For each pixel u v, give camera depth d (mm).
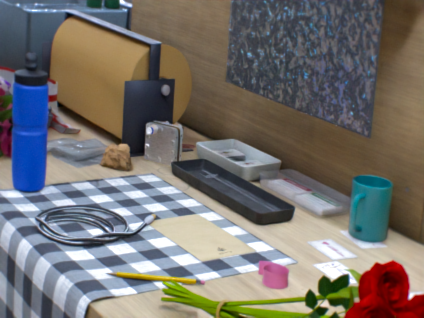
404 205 1877
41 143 1910
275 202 1954
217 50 2409
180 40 2558
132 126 2230
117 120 2276
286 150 2190
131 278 1562
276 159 2182
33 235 1690
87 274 1553
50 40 4689
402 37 1853
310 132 2112
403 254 1779
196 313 1461
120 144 2137
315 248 1770
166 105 2271
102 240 1684
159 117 2267
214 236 1769
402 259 1754
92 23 2507
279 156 2214
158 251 1684
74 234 1727
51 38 4690
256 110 2281
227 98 2383
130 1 5237
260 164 2128
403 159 1871
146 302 1483
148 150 2219
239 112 2342
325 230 1868
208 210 1917
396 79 1874
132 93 2211
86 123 2495
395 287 1102
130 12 4907
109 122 2312
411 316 1089
